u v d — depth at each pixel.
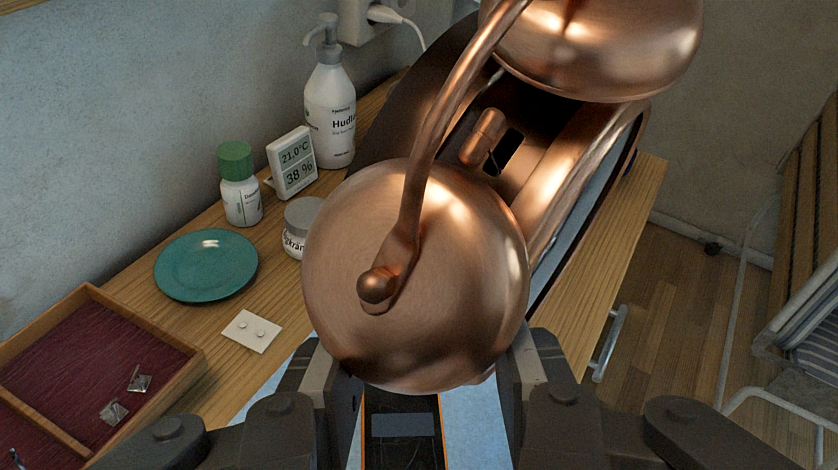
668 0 0.112
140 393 0.448
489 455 0.484
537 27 0.111
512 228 0.106
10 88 0.435
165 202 0.637
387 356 0.108
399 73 0.971
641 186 0.797
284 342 0.552
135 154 0.571
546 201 0.121
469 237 0.101
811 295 1.057
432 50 0.134
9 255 0.494
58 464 0.402
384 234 0.107
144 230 0.627
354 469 0.464
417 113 0.128
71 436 0.395
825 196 1.177
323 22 0.627
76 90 0.485
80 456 0.393
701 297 1.841
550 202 0.121
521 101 0.131
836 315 1.280
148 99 0.556
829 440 1.498
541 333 0.131
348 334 0.112
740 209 1.902
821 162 1.308
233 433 0.101
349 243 0.110
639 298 1.812
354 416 0.129
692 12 0.113
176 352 0.478
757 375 1.633
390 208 0.106
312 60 0.771
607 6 0.110
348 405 0.123
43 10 0.432
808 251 1.130
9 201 0.473
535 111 0.131
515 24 0.113
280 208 0.692
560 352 0.121
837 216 1.068
